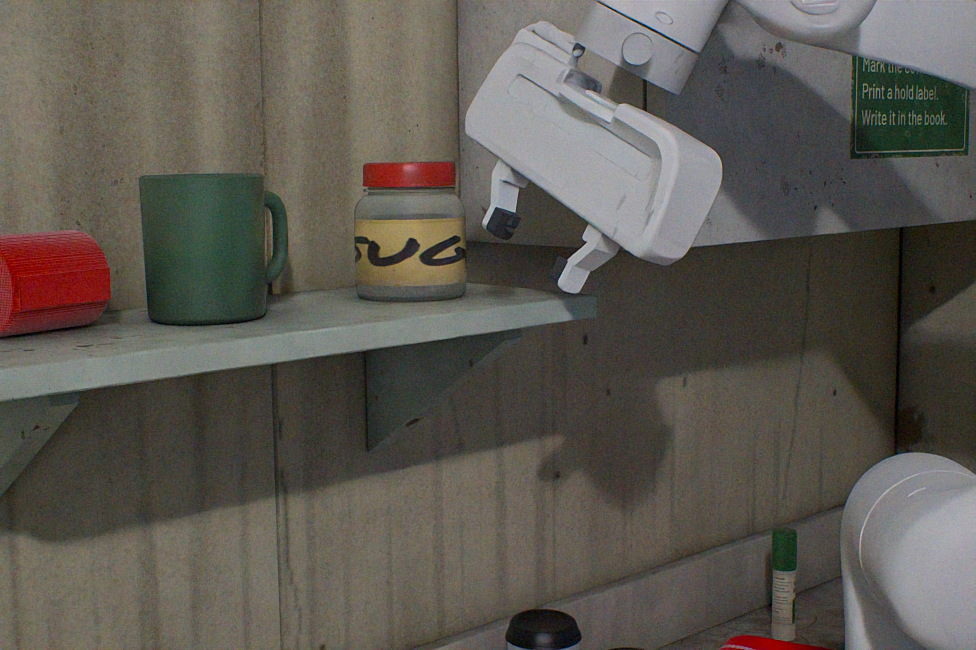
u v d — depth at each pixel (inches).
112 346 32.13
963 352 66.35
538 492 52.09
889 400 68.76
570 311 40.86
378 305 39.58
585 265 34.62
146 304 40.14
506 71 36.76
